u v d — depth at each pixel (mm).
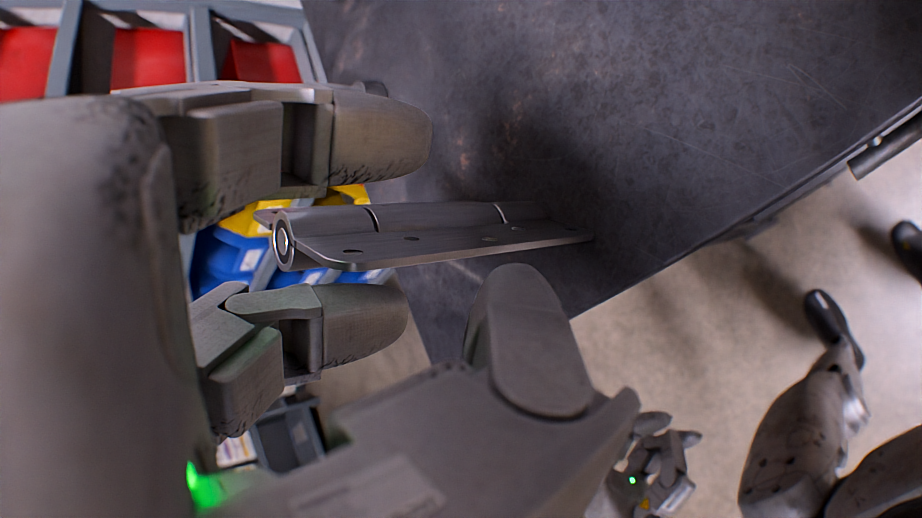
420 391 54
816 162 136
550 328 72
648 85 186
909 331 609
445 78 290
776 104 145
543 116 234
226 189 77
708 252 953
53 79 444
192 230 78
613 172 206
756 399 875
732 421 920
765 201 154
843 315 713
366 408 55
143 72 597
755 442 381
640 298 1101
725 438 933
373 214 175
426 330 332
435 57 295
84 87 707
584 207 221
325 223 160
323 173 104
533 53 233
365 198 981
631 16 186
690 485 321
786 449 324
